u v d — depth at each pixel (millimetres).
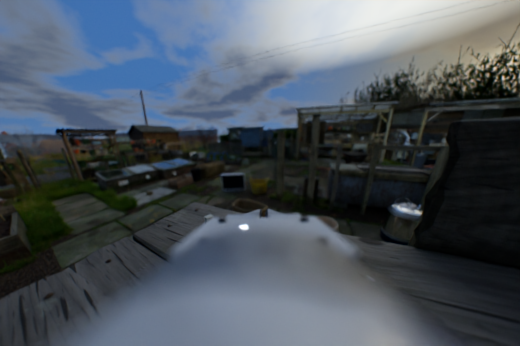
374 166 1539
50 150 24577
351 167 1906
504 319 103
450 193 156
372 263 175
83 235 1417
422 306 121
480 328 99
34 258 1073
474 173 141
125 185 3131
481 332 96
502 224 141
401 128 5780
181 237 245
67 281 151
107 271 169
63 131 3184
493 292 123
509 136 121
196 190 2856
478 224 151
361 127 6190
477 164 138
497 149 128
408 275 152
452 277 143
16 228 1098
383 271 162
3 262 959
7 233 1127
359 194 1794
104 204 2256
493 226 145
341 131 6982
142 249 211
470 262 159
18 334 101
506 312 107
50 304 126
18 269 961
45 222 1589
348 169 1775
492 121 124
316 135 1810
